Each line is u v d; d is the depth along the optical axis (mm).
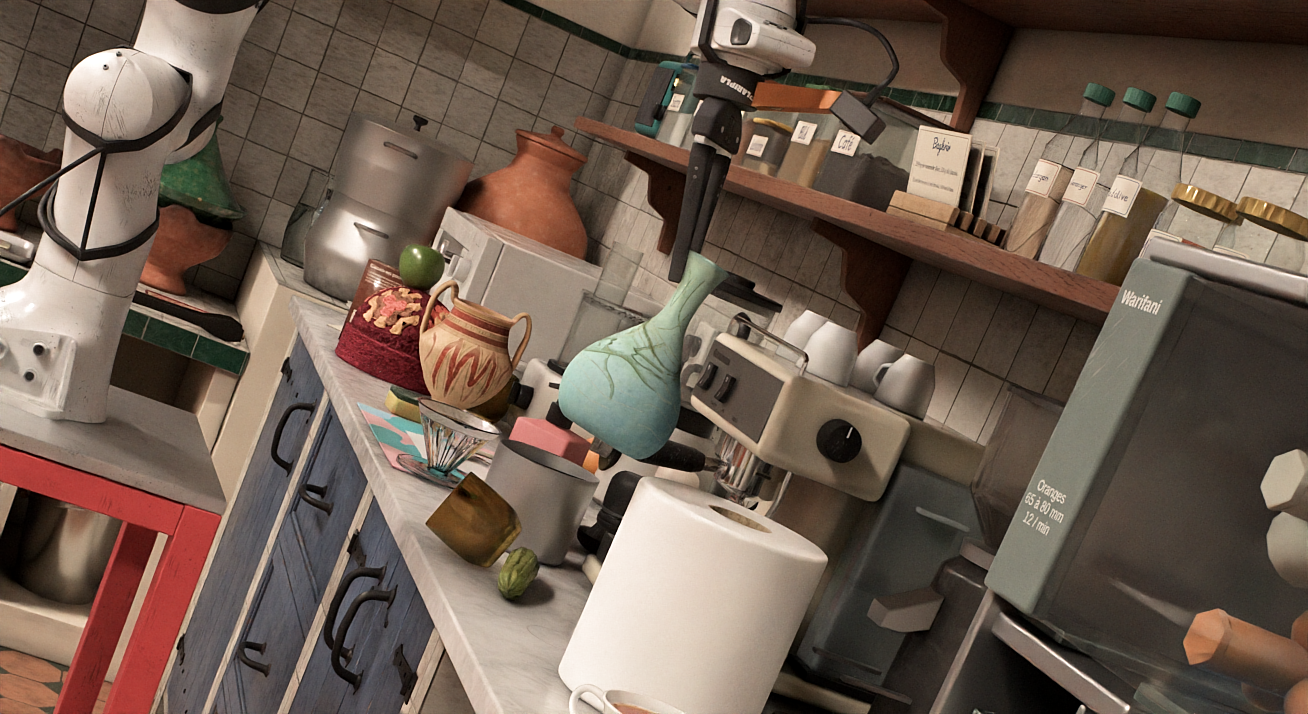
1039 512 1150
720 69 1748
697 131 1738
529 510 2226
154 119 1962
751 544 1692
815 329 2153
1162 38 2237
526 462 2218
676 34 4168
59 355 2052
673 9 4255
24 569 4056
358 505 2598
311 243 3945
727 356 2139
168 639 2047
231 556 3548
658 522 1718
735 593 1702
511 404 3187
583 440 2434
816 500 2124
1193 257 1093
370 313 3150
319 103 4359
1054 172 1966
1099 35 2382
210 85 2067
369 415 2740
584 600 2167
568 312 3364
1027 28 2576
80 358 2060
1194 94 2133
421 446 2657
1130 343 1116
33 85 4216
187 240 4078
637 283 3838
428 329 3142
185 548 2020
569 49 4445
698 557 1698
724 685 1727
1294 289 997
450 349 2954
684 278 1784
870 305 2676
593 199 4358
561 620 2028
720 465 2136
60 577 4043
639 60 4373
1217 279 1070
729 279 2761
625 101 4372
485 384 2981
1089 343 2164
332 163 4405
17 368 2051
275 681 2791
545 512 2229
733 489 2126
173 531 2013
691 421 2775
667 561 1709
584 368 1767
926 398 2103
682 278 1787
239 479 3779
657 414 1765
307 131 4372
